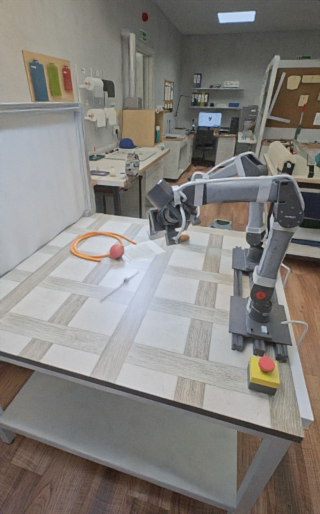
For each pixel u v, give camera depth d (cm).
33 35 185.8
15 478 116.3
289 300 222.4
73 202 156.3
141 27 365.8
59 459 122.6
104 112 271.9
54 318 91.3
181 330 87.3
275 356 78.0
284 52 564.5
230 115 650.1
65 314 93.0
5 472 118.1
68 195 151.1
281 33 551.0
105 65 287.9
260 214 106.7
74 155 150.6
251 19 471.1
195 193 70.7
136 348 80.8
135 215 318.4
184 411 70.1
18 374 159.8
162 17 443.8
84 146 150.1
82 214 170.3
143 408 120.2
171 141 492.7
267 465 72.0
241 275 109.8
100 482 115.4
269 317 85.7
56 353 78.8
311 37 541.6
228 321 91.1
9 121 103.7
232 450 106.3
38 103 110.5
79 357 77.7
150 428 112.9
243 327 83.9
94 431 111.6
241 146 621.2
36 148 119.8
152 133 337.5
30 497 110.8
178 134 558.4
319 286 239.7
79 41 237.2
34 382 130.4
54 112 121.2
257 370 68.6
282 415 64.1
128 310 95.2
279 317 88.0
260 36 562.4
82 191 164.8
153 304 98.1
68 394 125.4
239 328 83.5
